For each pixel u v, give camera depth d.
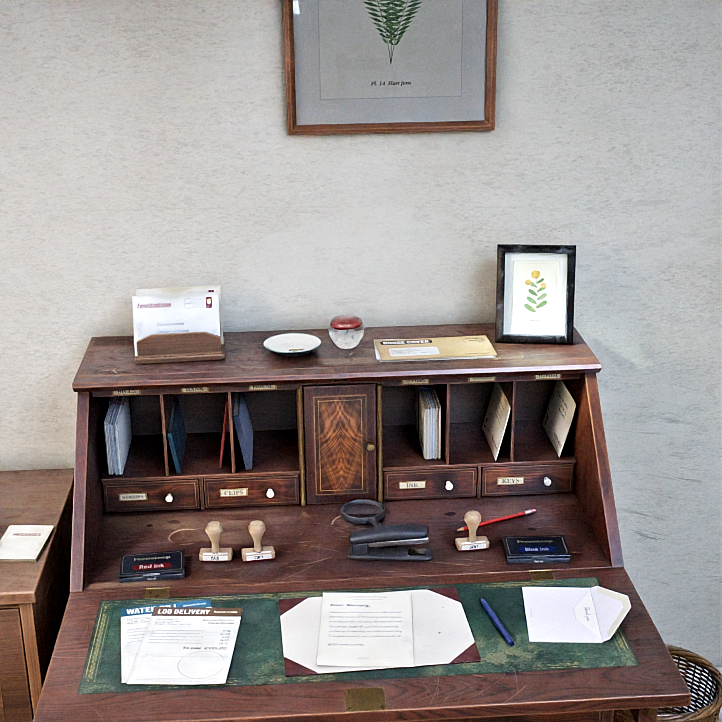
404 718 1.753
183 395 2.470
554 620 1.956
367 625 1.945
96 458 2.259
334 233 2.407
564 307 2.339
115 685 1.810
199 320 2.299
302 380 2.215
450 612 1.979
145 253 2.395
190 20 2.248
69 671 1.845
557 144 2.376
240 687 1.802
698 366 2.562
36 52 2.249
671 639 2.796
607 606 1.976
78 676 1.832
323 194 2.379
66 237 2.373
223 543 2.211
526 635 1.920
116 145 2.318
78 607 2.014
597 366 2.245
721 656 2.822
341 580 2.087
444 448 2.354
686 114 2.373
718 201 2.439
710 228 2.457
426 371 2.226
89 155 2.321
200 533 2.248
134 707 1.760
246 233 2.395
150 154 2.329
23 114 2.286
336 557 2.158
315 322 2.469
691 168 2.411
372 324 2.479
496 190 2.400
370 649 1.882
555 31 2.300
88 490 2.158
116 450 2.299
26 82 2.266
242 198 2.370
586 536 2.218
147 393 2.247
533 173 2.393
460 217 2.414
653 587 2.744
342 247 2.419
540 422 2.527
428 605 2.000
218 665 1.849
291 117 2.300
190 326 2.296
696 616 2.779
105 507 2.322
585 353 2.297
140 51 2.261
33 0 2.217
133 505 2.324
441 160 2.371
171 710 1.752
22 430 2.507
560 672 1.826
